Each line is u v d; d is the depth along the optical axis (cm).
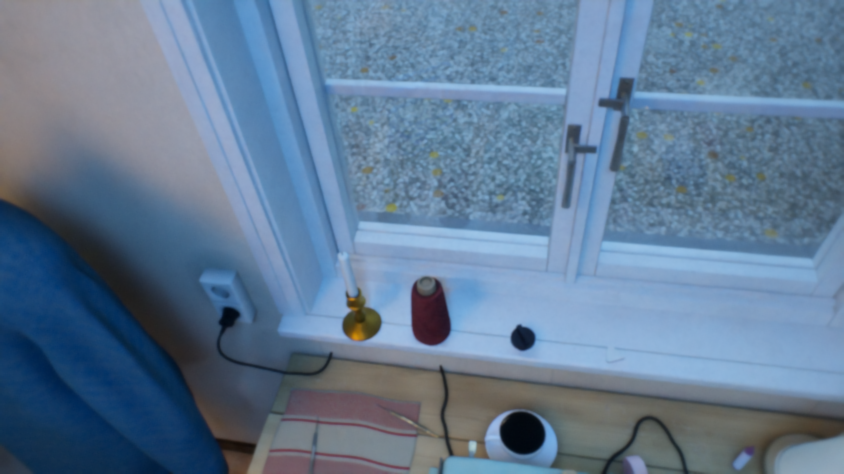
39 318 75.8
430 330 114.7
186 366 159.0
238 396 168.1
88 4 78.0
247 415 177.8
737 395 122.0
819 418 120.5
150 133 94.3
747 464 115.4
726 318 119.3
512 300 125.8
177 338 147.4
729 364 112.5
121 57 83.7
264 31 88.3
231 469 197.3
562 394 127.9
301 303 123.5
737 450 117.3
